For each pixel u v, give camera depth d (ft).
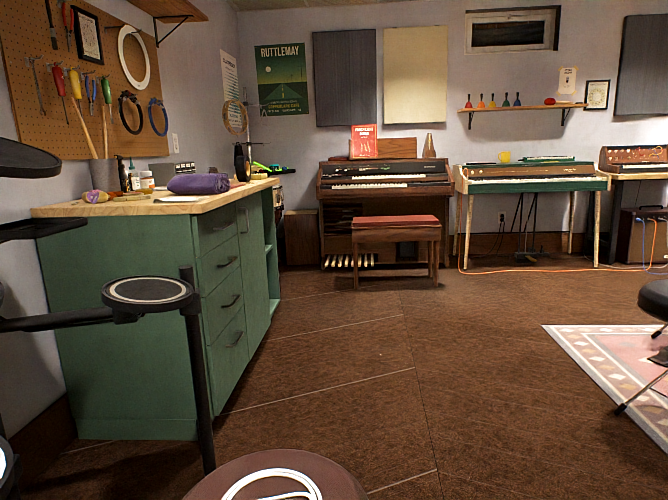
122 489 4.589
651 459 4.759
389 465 4.803
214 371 5.141
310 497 2.310
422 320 8.759
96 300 4.960
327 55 12.659
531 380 6.418
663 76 12.251
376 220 10.689
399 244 12.839
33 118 4.846
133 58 6.950
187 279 3.859
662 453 4.844
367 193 11.676
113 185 5.688
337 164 12.478
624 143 12.893
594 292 10.029
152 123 7.241
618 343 7.445
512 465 4.740
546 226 13.610
